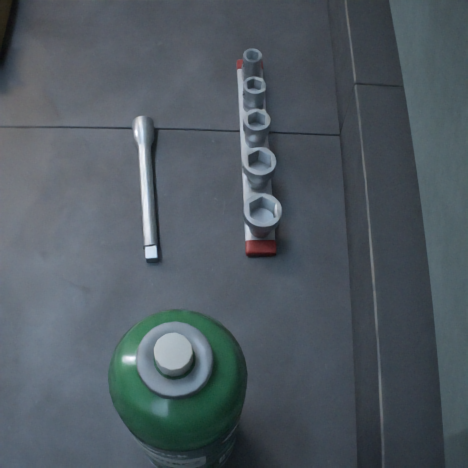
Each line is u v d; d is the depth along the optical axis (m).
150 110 0.559
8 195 0.519
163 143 0.544
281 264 0.499
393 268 0.423
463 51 0.361
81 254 0.498
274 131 0.553
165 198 0.521
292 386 0.457
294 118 0.559
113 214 0.514
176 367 0.258
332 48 0.592
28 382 0.453
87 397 0.450
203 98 0.566
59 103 0.561
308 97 0.570
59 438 0.436
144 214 0.503
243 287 0.490
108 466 0.429
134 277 0.491
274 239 0.501
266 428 0.444
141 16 0.609
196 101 0.565
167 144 0.544
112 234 0.506
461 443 0.344
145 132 0.528
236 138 0.548
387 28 0.518
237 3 0.620
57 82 0.572
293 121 0.558
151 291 0.486
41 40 0.594
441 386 0.385
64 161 0.535
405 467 0.366
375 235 0.433
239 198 0.523
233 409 0.286
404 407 0.382
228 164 0.537
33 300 0.480
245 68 0.551
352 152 0.495
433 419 0.379
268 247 0.497
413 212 0.441
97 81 0.573
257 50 0.547
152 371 0.268
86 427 0.440
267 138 0.542
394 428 0.376
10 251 0.498
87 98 0.564
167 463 0.350
